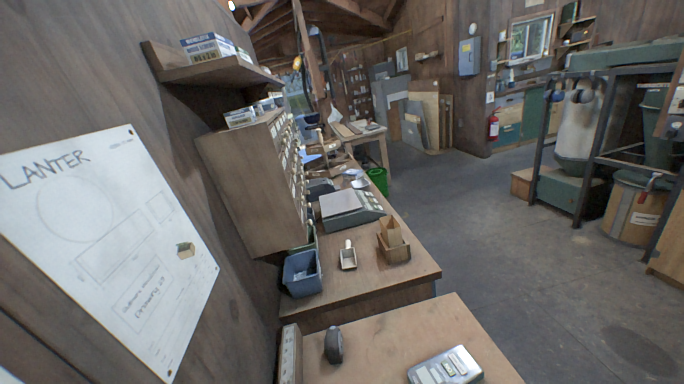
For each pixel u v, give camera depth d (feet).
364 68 20.899
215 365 1.286
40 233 0.683
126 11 1.335
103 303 0.801
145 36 1.452
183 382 1.046
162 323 1.015
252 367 1.667
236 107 2.958
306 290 2.546
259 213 1.976
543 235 6.536
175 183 1.361
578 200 6.233
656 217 5.120
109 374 0.766
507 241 6.627
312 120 12.536
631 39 5.661
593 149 5.587
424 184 10.823
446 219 8.132
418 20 14.315
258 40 17.638
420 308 2.245
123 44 1.240
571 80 5.830
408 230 3.246
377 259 2.870
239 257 1.925
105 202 0.904
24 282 0.625
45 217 0.704
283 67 20.361
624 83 5.222
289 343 1.990
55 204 0.739
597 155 5.604
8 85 0.704
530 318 4.685
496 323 4.740
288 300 2.600
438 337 1.976
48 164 0.749
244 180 1.844
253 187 1.878
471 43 10.182
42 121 0.768
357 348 2.040
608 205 5.882
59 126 0.816
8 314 0.588
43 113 0.777
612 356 3.885
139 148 1.151
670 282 4.671
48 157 0.754
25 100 0.737
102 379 0.743
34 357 0.606
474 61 10.355
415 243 2.979
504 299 5.148
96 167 0.906
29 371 0.591
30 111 0.742
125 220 0.969
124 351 0.831
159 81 1.472
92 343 0.742
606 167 6.840
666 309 4.315
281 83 4.602
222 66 1.482
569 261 5.634
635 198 5.228
